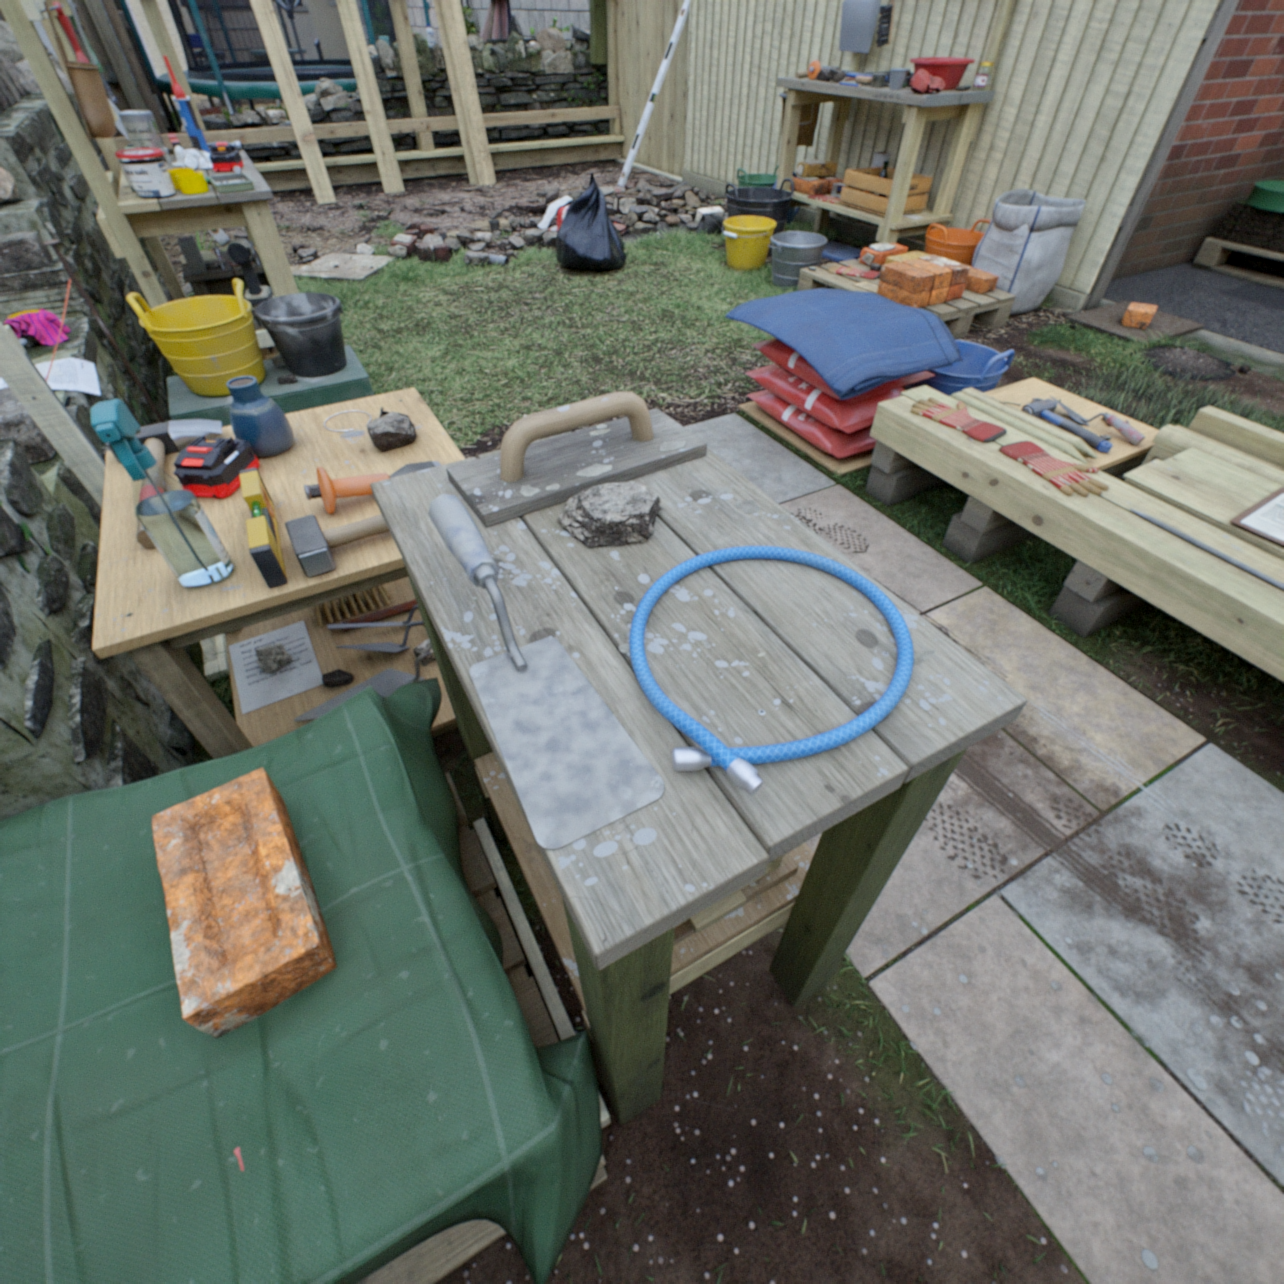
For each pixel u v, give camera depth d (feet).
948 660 1.734
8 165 5.952
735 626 1.828
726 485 2.360
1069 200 9.632
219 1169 1.706
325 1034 1.853
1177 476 4.998
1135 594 5.031
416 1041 1.898
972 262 10.225
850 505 6.395
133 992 1.944
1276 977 3.303
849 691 1.656
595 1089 2.212
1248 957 3.378
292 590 2.852
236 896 1.986
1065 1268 2.549
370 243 13.312
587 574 1.994
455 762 4.243
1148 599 4.499
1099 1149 2.812
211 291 7.959
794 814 1.406
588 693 1.642
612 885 1.293
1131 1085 2.978
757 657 1.742
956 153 10.705
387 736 2.677
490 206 15.691
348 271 11.457
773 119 14.331
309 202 16.004
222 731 3.201
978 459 5.284
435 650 2.750
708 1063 3.047
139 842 2.342
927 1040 3.106
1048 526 4.956
